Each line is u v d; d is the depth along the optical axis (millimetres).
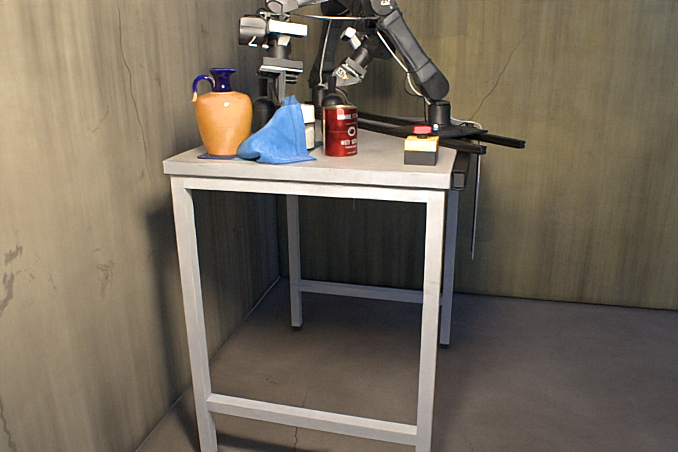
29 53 1129
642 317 2355
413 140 1195
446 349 2145
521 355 2093
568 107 2249
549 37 2186
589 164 2297
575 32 2157
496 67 2270
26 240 1159
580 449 1596
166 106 1672
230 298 2237
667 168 2226
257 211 2468
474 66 2289
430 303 1238
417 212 2541
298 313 2269
